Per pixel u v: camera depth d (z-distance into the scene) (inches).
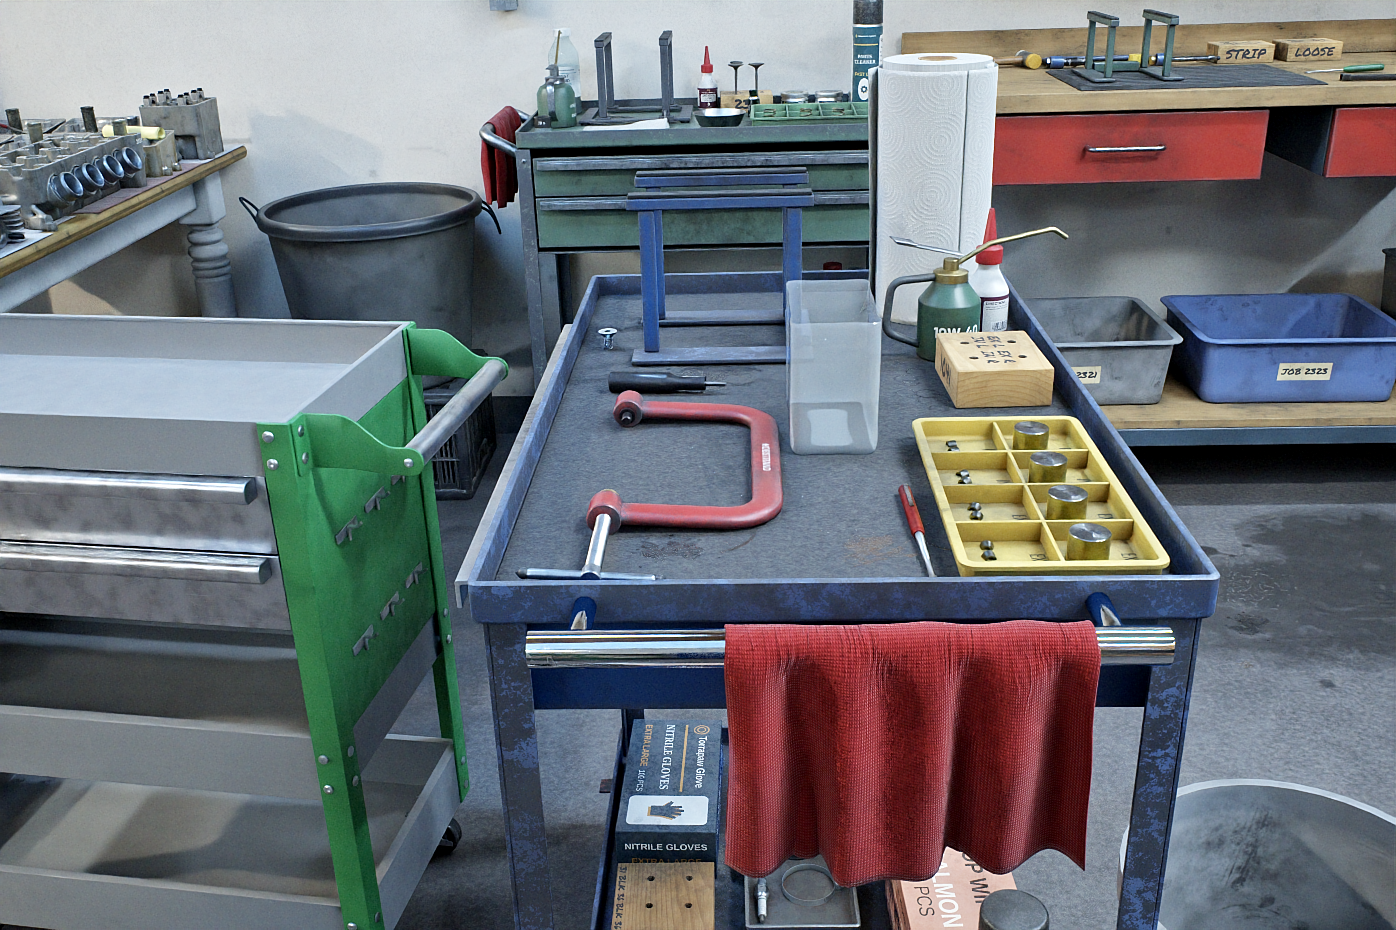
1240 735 80.84
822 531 38.41
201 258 120.57
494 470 123.34
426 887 70.39
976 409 47.28
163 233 125.59
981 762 32.10
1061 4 114.22
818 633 31.41
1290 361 107.61
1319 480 115.48
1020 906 47.69
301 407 51.97
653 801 64.14
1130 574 34.40
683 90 118.38
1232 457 120.79
